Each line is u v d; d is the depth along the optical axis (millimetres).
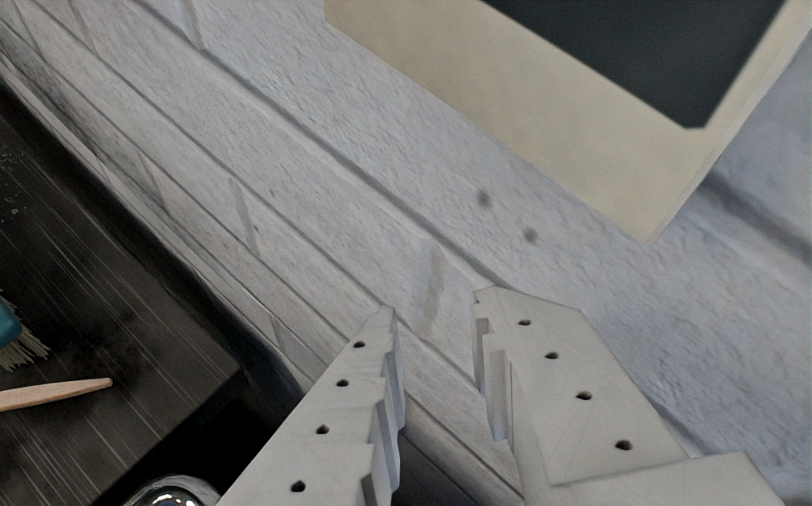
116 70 312
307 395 90
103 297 484
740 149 97
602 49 71
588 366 87
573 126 83
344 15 103
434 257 197
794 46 55
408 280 223
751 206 102
